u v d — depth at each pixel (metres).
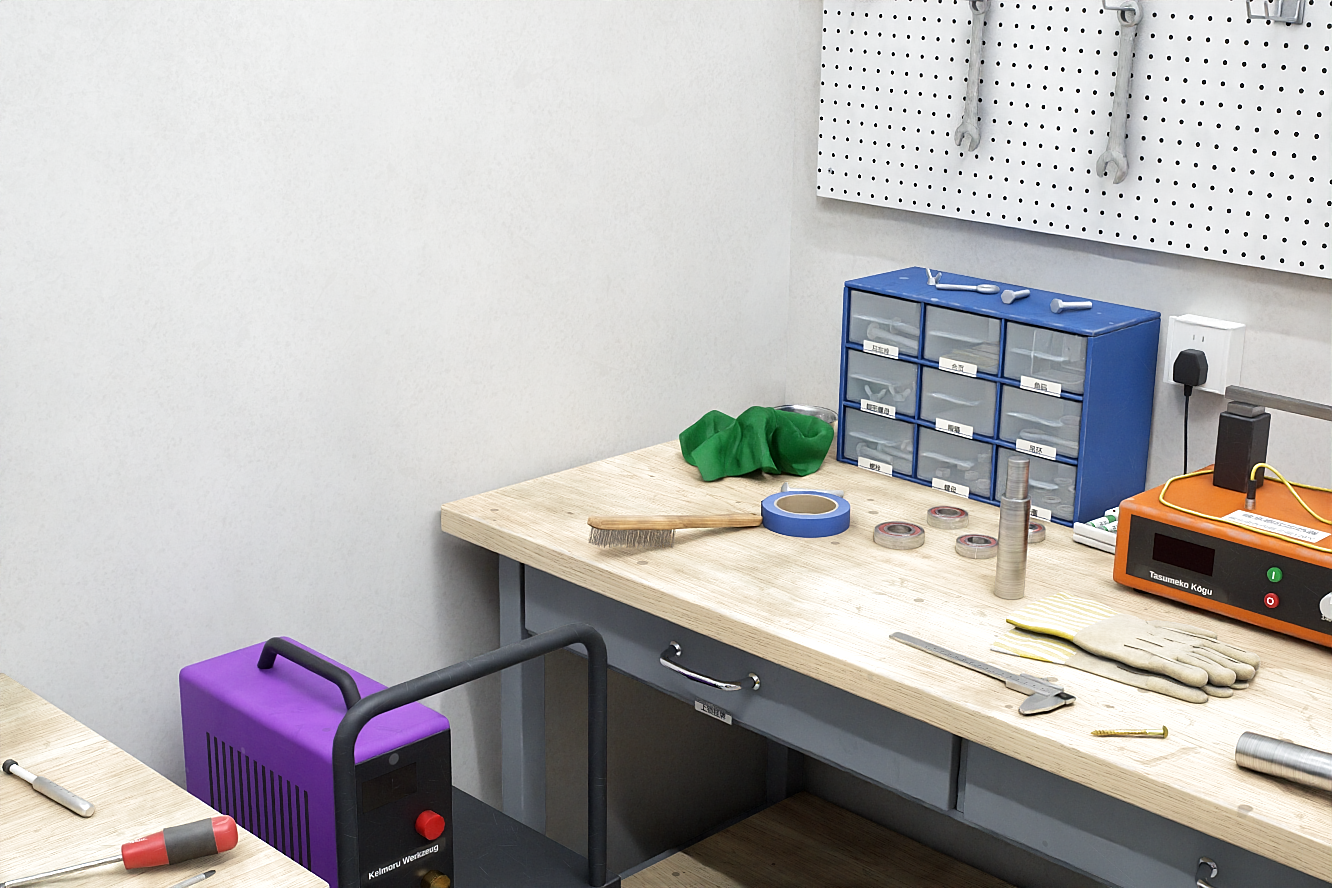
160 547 2.126
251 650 2.125
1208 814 1.645
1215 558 2.020
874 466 2.545
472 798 2.290
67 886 1.584
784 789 2.918
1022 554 2.078
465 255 2.356
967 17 2.465
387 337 2.295
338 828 1.802
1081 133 2.376
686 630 2.179
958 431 2.429
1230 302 2.302
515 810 2.505
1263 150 2.203
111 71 1.955
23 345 1.951
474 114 2.316
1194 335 2.303
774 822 2.843
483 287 2.389
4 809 1.713
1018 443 2.363
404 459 2.357
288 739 1.929
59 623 2.054
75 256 1.972
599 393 2.583
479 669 1.880
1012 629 1.987
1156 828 1.756
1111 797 1.787
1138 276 2.388
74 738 1.857
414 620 2.429
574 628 1.973
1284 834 1.594
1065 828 1.834
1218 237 2.267
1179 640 1.924
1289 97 2.166
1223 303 2.309
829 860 2.734
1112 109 2.312
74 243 1.968
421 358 2.341
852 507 2.399
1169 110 2.281
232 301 2.123
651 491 2.451
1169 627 1.956
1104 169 2.335
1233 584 2.011
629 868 2.857
